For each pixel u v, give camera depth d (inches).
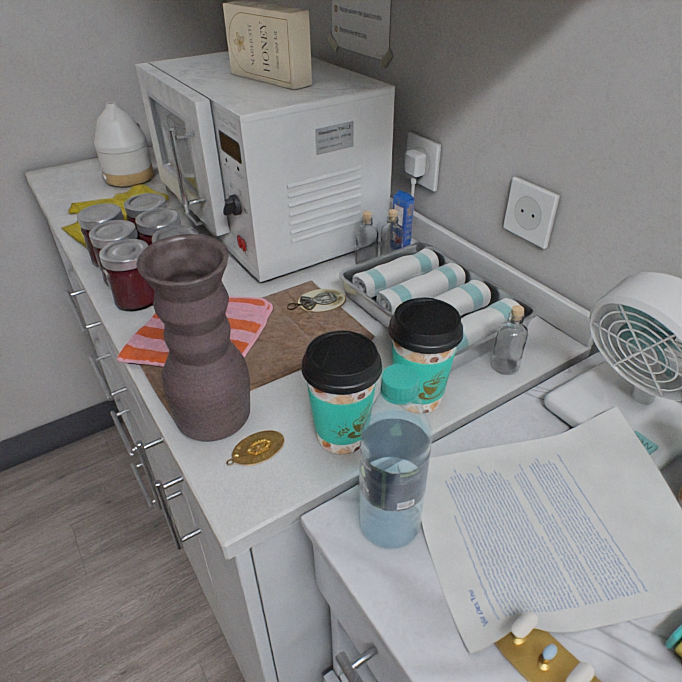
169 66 39.64
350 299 36.28
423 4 34.24
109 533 62.88
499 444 26.56
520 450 26.19
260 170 32.83
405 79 37.96
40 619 55.43
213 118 33.86
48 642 53.70
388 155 37.49
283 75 34.29
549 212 31.28
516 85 30.60
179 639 53.78
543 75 28.99
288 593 27.77
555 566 21.68
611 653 19.19
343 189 36.87
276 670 31.94
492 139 33.37
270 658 30.67
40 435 70.21
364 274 35.34
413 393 18.05
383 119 35.75
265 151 32.37
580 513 23.52
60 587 57.99
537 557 21.98
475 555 22.04
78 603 56.65
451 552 22.17
